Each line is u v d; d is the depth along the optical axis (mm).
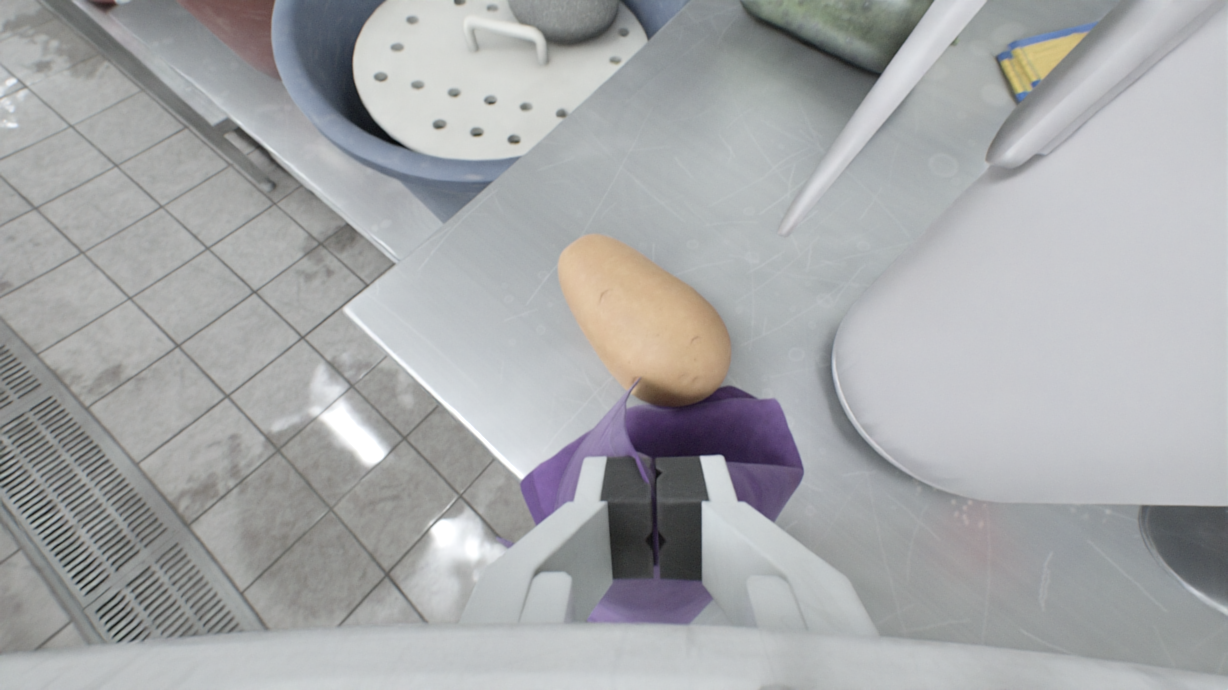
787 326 245
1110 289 102
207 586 1004
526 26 601
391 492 1052
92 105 1496
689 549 84
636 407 217
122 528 1054
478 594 62
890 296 175
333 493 1058
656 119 302
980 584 200
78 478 1097
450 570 989
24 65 1551
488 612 60
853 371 201
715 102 305
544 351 245
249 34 780
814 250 262
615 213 277
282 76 543
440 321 254
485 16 671
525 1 615
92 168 1412
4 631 998
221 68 902
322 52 607
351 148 505
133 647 53
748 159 287
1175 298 94
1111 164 99
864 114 125
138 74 1064
